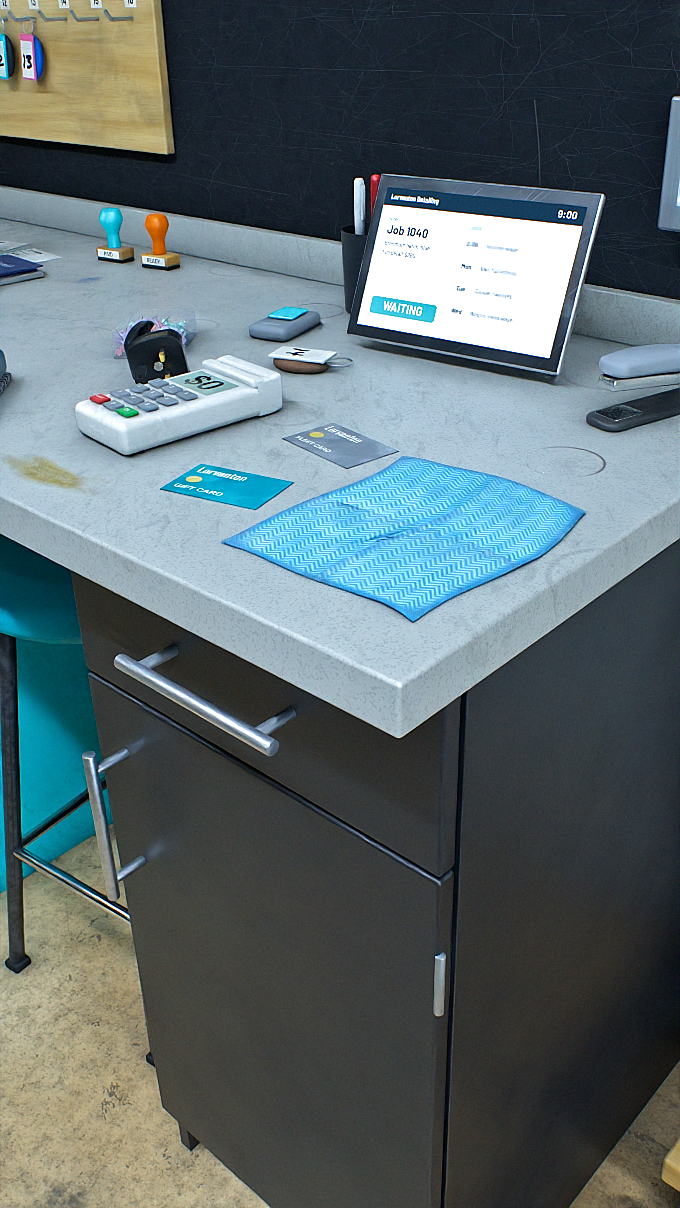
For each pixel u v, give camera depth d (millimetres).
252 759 833
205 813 918
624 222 1080
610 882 983
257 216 1421
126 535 758
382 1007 845
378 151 1249
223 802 890
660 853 1064
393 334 1082
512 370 1050
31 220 1744
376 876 780
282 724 761
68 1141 1339
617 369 883
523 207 1001
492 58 1107
